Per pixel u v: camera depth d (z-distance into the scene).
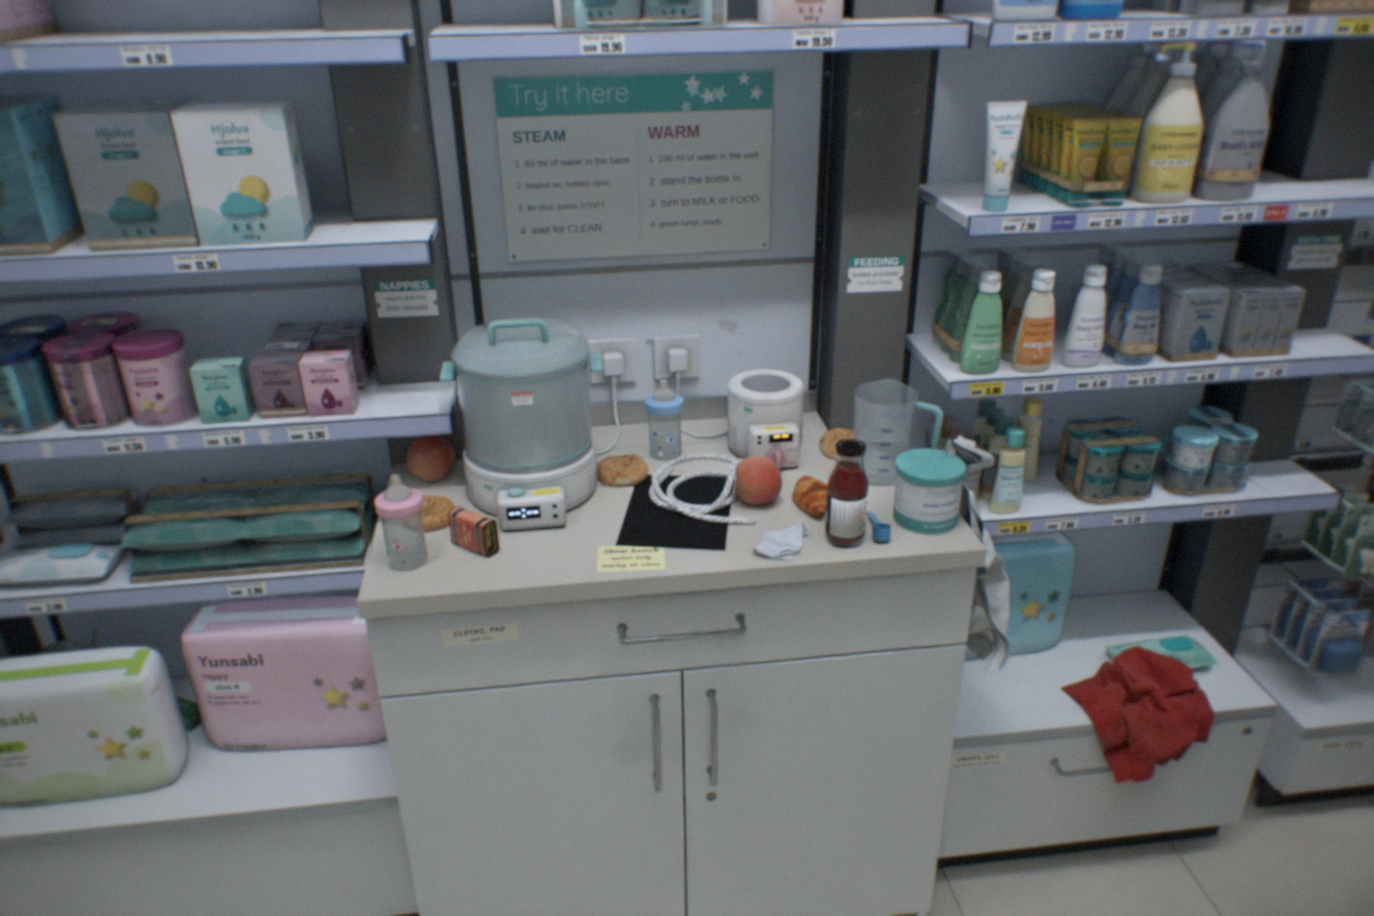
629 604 1.536
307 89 1.643
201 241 1.511
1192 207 1.655
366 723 1.882
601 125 1.719
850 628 1.611
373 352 1.843
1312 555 2.286
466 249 1.788
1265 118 1.636
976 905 2.054
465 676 1.556
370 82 1.555
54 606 1.706
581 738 1.638
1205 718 1.957
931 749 1.748
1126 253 1.804
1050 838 2.065
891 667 1.657
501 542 1.586
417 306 1.716
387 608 1.460
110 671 1.731
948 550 1.549
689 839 1.768
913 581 1.586
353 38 1.388
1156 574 2.311
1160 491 1.974
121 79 1.602
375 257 1.521
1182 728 1.939
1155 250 1.959
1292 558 2.282
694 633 1.530
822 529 1.609
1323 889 2.077
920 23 1.475
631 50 1.440
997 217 1.619
